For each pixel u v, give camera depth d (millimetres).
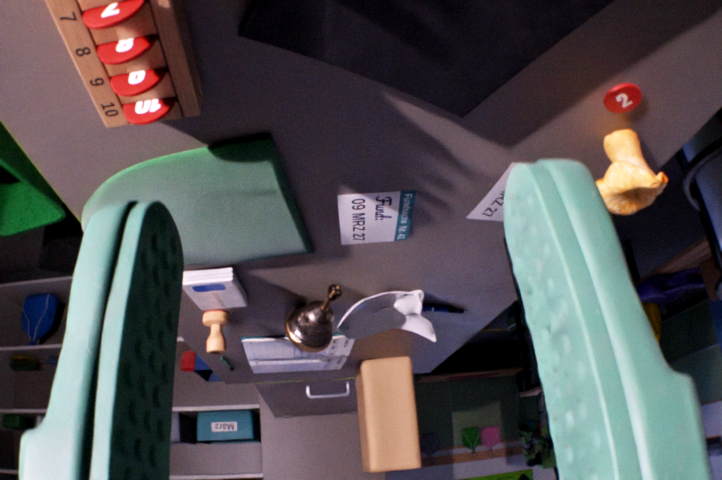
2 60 211
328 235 506
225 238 472
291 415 2170
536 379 3835
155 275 64
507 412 5137
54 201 1057
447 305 767
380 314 762
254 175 370
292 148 355
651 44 231
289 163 375
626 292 51
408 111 320
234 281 568
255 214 432
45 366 2663
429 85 280
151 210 65
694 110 288
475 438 4983
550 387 59
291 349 933
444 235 521
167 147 335
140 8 179
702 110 286
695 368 4002
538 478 4948
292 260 561
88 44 200
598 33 232
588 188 57
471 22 226
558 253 54
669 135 327
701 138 639
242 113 309
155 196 383
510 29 229
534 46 241
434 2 213
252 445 2625
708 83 254
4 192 1159
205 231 454
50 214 1139
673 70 250
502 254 579
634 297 51
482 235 525
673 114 299
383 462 1050
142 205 64
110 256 59
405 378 1103
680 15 200
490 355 5148
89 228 62
